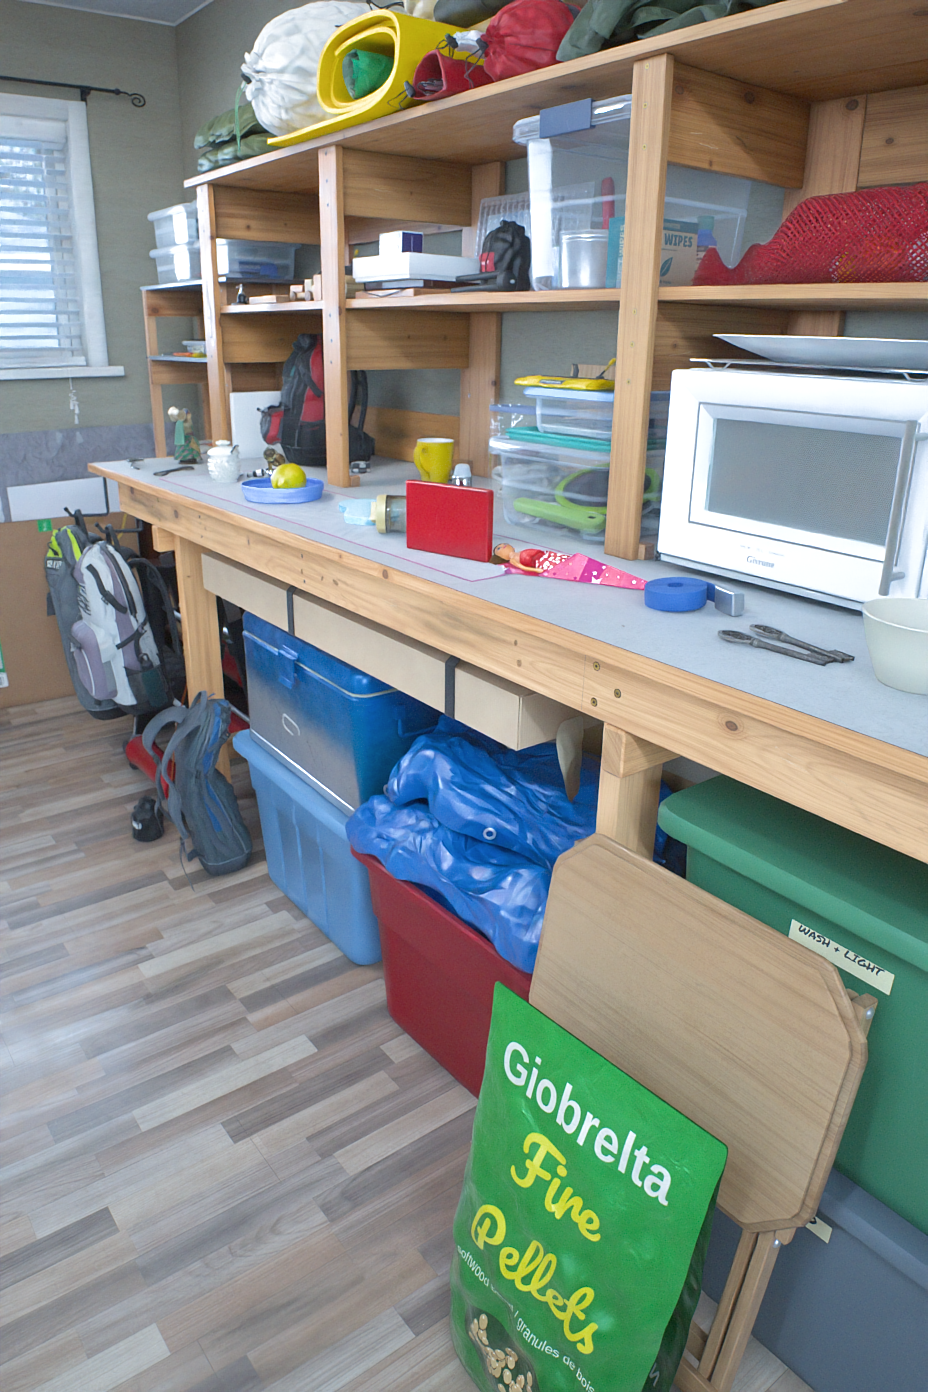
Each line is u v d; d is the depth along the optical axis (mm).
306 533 1701
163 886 2394
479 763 1723
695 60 1299
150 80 3301
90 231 3326
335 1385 1234
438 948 1672
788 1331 1230
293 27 1909
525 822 1625
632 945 1184
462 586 1357
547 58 1480
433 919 1657
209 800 2367
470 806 1620
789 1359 1243
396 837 1705
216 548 2046
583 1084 1087
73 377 3460
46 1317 1309
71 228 3354
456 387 2442
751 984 1046
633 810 1271
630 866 1180
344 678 1821
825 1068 976
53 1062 1798
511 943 1433
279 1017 1940
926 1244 1021
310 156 2080
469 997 1650
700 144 1381
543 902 1437
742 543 1334
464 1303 1233
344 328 2082
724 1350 1117
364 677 1797
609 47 1410
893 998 987
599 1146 1054
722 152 1413
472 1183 1186
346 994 2013
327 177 1988
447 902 1688
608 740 1173
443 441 2261
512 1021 1180
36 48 3053
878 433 1137
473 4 1636
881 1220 1052
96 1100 1710
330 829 1992
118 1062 1804
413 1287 1376
